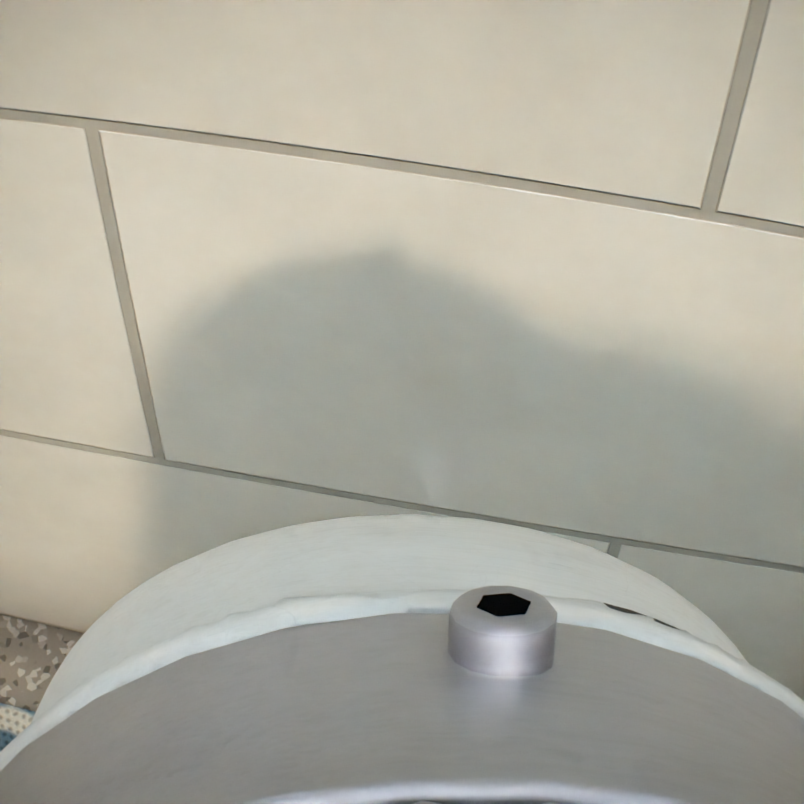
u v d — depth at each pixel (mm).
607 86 199
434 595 85
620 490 282
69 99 221
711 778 69
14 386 293
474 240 231
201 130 222
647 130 205
